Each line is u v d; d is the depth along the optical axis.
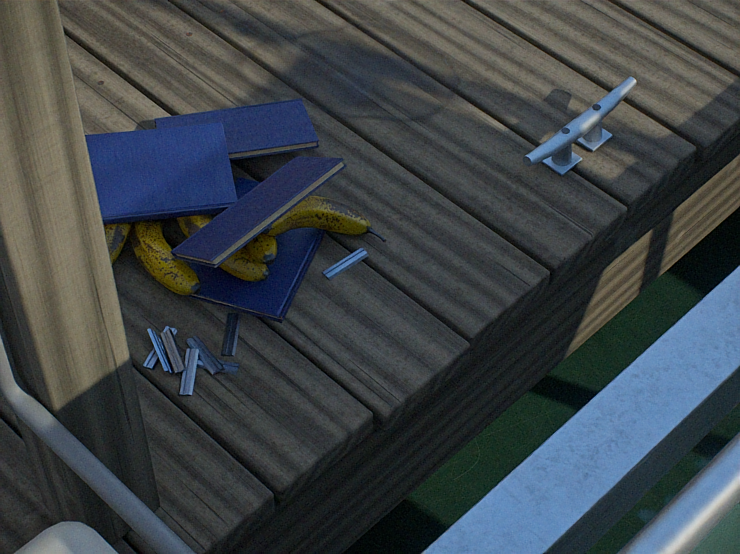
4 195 1.072
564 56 1.966
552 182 1.814
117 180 1.713
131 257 1.732
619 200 1.806
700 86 1.928
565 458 1.356
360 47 1.975
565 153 1.811
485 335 1.683
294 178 1.649
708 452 2.226
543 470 1.348
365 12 2.023
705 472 0.838
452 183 1.812
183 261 1.677
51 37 1.017
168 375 1.621
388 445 1.686
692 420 1.404
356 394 1.613
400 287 1.715
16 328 1.210
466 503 2.167
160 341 1.647
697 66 1.953
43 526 1.497
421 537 2.130
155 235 1.701
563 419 2.264
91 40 1.984
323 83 1.929
